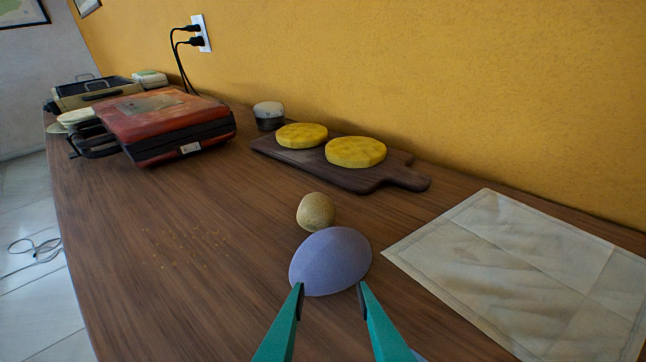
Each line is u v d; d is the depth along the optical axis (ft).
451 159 1.295
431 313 0.640
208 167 1.360
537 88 0.893
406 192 1.108
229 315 0.656
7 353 2.554
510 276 0.715
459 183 1.151
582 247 0.787
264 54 1.859
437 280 0.723
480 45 0.946
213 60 2.417
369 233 0.906
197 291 0.721
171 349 0.576
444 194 1.085
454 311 0.640
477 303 0.651
